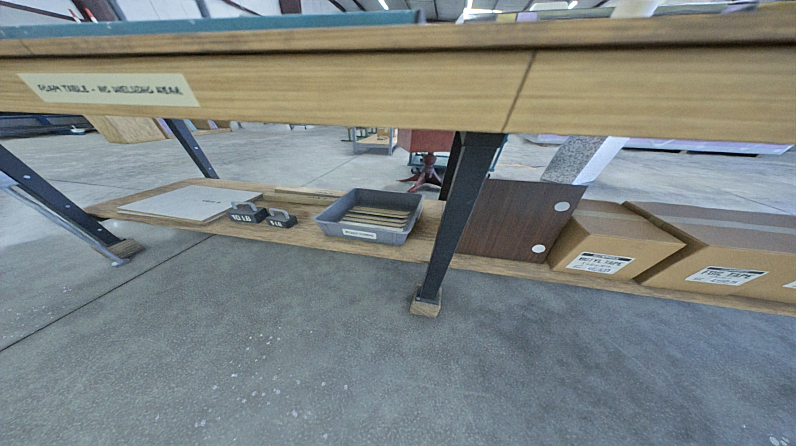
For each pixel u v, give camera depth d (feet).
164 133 13.121
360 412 1.782
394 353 2.207
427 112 0.819
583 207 2.248
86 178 6.693
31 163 8.027
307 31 0.690
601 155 6.462
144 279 3.033
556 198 1.927
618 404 1.866
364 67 0.757
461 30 0.618
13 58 1.009
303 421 1.724
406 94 0.790
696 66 0.600
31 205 2.478
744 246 1.586
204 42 0.770
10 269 3.152
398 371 2.060
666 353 2.264
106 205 3.286
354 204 3.444
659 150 13.404
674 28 0.539
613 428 1.725
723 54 0.575
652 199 6.114
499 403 1.855
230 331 2.380
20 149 10.028
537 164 9.517
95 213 3.054
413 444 1.621
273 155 10.009
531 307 2.747
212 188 3.721
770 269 1.641
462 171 1.287
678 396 1.927
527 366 2.123
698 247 1.652
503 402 1.862
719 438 1.686
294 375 2.012
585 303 2.820
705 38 0.541
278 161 9.045
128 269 3.202
